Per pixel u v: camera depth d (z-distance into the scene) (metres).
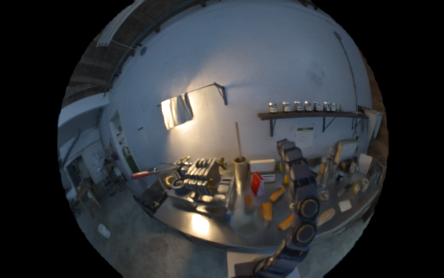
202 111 0.834
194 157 1.054
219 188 0.767
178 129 0.972
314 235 0.078
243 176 0.780
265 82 0.619
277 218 0.416
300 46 0.384
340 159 0.500
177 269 0.438
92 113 1.259
